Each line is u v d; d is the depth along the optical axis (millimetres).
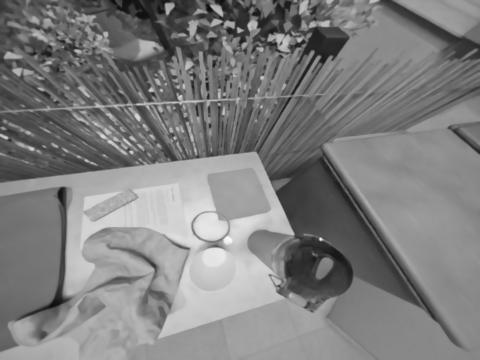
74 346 290
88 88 258
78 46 842
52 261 338
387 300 803
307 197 612
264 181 490
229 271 308
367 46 1229
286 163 910
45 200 375
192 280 269
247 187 470
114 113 319
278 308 950
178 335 851
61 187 412
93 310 283
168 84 280
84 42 861
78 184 427
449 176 424
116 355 273
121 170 458
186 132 436
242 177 484
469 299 290
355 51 1317
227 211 431
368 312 818
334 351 886
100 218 393
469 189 410
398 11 1020
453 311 278
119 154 474
